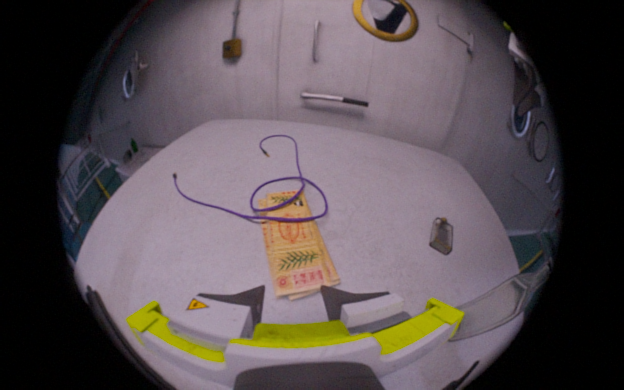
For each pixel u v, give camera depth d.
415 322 0.052
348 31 0.446
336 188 0.325
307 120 0.774
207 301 0.059
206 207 0.254
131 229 0.170
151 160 0.367
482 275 0.147
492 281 0.125
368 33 0.433
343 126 0.762
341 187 0.328
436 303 0.060
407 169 0.417
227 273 0.172
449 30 0.254
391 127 0.709
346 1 0.331
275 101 0.768
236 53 0.558
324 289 0.113
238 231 0.226
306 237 0.208
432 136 0.674
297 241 0.202
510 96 0.278
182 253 0.176
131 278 0.103
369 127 0.737
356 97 0.653
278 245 0.195
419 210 0.289
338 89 0.645
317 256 0.187
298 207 0.249
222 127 0.577
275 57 0.605
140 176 0.297
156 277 0.130
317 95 0.628
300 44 0.521
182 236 0.198
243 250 0.203
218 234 0.216
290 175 0.347
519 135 0.372
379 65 0.527
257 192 0.298
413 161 0.464
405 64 0.487
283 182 0.327
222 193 0.286
